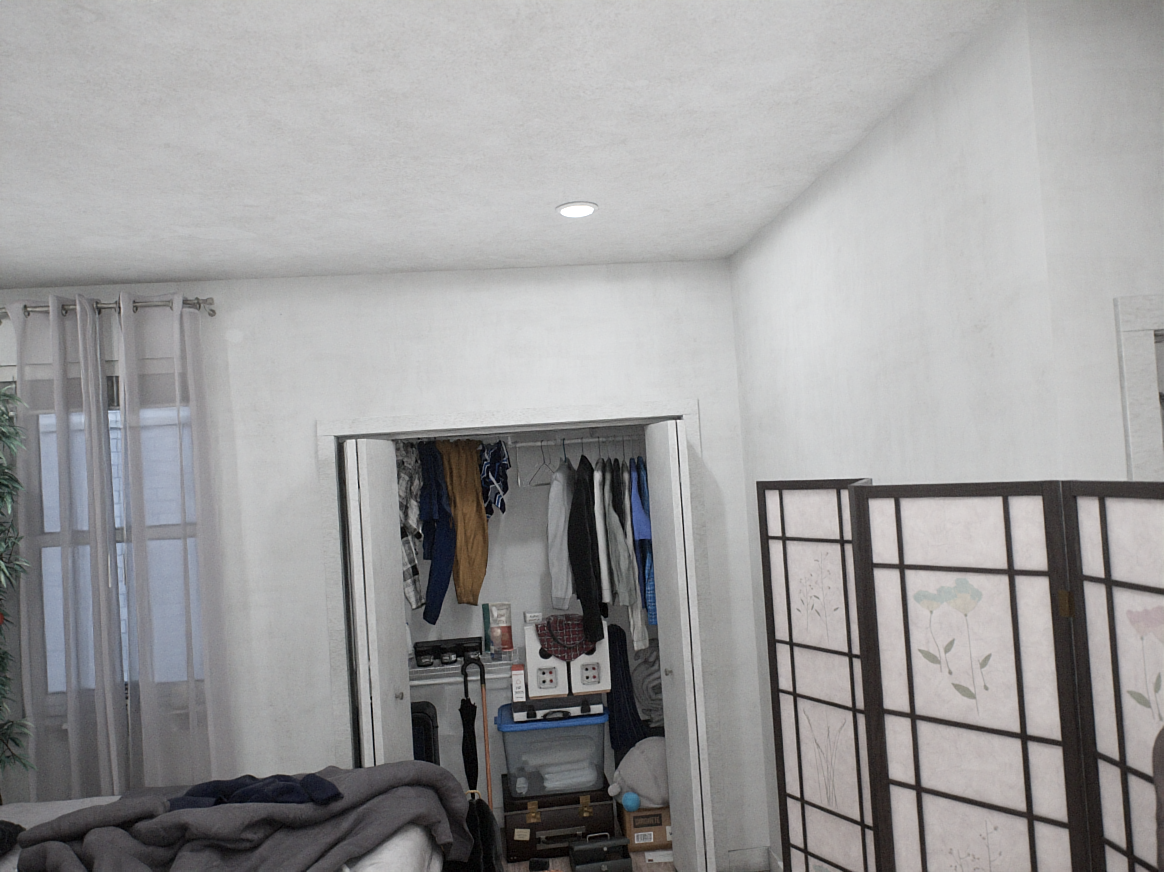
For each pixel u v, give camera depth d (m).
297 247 3.248
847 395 2.706
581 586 3.973
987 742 1.798
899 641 1.939
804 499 2.652
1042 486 1.693
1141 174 1.742
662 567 3.778
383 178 2.560
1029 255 1.767
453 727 4.458
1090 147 1.733
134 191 2.534
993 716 1.787
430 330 3.760
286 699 3.648
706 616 3.821
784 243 3.182
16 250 3.052
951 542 1.843
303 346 3.704
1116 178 1.737
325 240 3.179
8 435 3.224
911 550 1.911
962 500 1.822
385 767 3.032
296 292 3.709
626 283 3.853
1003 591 1.764
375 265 3.600
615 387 3.832
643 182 2.752
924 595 1.891
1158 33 1.757
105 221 2.794
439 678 4.190
